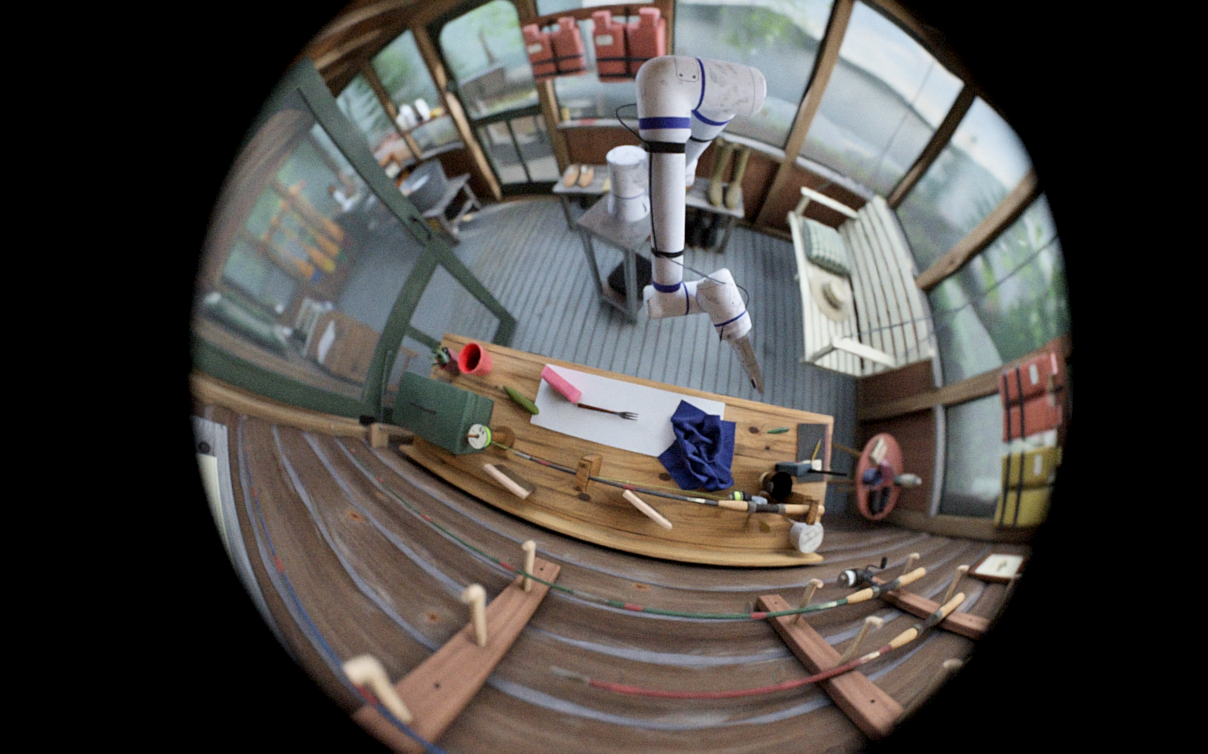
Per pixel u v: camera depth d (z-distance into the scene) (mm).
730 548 634
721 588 474
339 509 227
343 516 221
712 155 1471
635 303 1495
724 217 1835
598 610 334
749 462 712
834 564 516
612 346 1692
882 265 1009
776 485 655
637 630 289
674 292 689
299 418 320
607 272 1868
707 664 212
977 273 1511
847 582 303
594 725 93
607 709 121
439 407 640
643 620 324
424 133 2388
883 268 1002
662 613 277
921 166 641
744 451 723
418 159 1530
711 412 761
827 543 721
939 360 752
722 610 366
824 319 1237
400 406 644
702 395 781
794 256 1880
